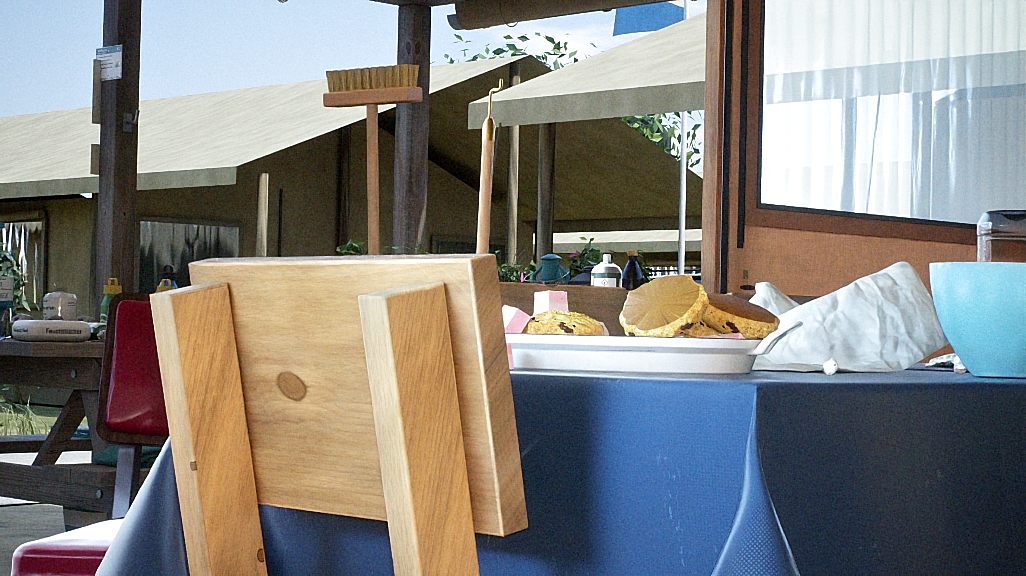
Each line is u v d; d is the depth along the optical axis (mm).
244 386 1759
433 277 1553
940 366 2605
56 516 7953
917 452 1641
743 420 1500
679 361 1936
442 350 1540
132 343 3433
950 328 2095
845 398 1570
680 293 1982
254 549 1767
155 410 3411
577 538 1618
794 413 1526
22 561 2972
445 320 1542
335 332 1653
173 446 1738
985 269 2040
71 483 5010
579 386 1621
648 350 1930
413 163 7140
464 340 1540
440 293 1538
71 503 5007
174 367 1715
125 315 3449
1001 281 2033
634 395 1576
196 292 1721
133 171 6287
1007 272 2030
